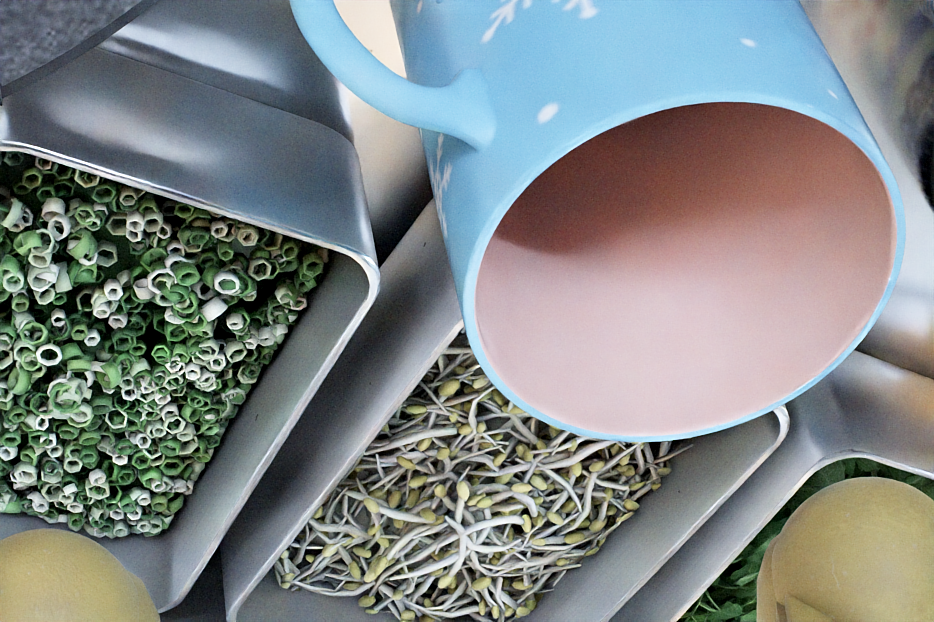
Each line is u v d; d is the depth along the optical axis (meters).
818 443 0.524
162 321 0.487
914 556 0.159
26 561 0.164
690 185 0.459
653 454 0.560
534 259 0.439
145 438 0.500
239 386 0.497
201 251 0.458
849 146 0.395
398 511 0.517
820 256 0.412
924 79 0.501
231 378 0.494
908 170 0.523
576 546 0.579
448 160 0.382
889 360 0.577
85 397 0.472
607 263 0.446
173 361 0.478
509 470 0.531
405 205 0.503
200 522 0.514
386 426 0.508
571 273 0.441
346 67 0.351
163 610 0.519
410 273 0.492
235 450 0.504
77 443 0.498
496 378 0.383
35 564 0.164
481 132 0.363
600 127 0.343
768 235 0.431
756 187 0.442
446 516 0.508
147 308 0.473
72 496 0.504
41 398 0.479
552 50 0.364
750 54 0.354
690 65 0.348
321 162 0.460
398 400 0.476
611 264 0.446
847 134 0.353
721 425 0.404
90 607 0.164
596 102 0.346
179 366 0.479
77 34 0.295
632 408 0.408
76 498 0.508
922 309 0.564
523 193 0.459
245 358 0.485
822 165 0.416
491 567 0.554
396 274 0.500
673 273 0.441
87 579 0.165
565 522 0.545
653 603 0.571
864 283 0.393
